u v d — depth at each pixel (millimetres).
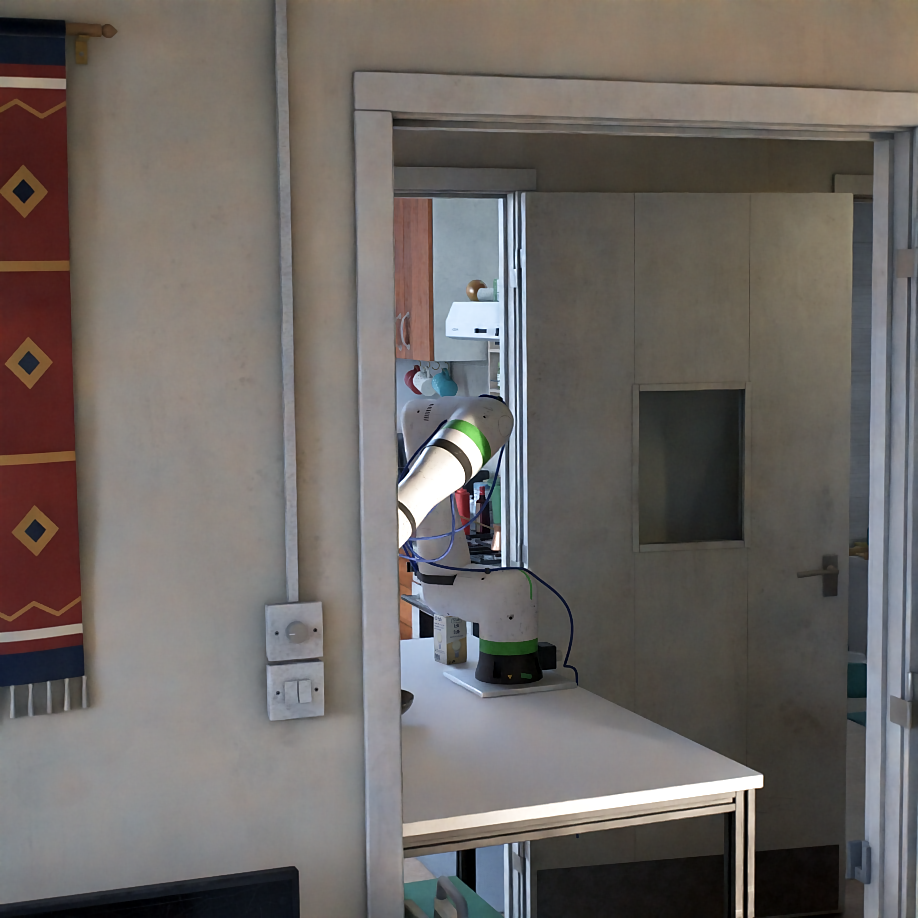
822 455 4590
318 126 2490
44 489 2379
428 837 2844
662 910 4614
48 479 2380
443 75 2536
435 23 2539
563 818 2938
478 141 4377
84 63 2362
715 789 3039
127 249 2409
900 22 2823
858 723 6842
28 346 2350
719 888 4644
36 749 2426
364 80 2493
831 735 4675
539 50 2602
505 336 4496
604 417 4447
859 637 7693
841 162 4762
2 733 2408
